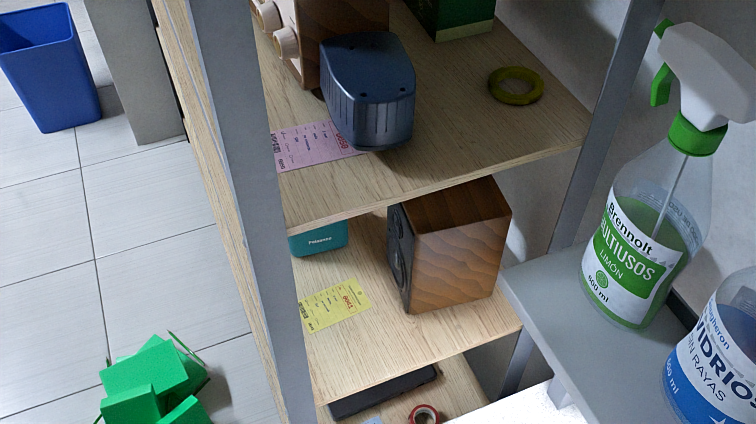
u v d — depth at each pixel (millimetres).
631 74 584
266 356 1275
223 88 424
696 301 661
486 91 684
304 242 958
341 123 594
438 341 891
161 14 1439
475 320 913
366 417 1192
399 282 903
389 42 621
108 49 2093
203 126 1189
